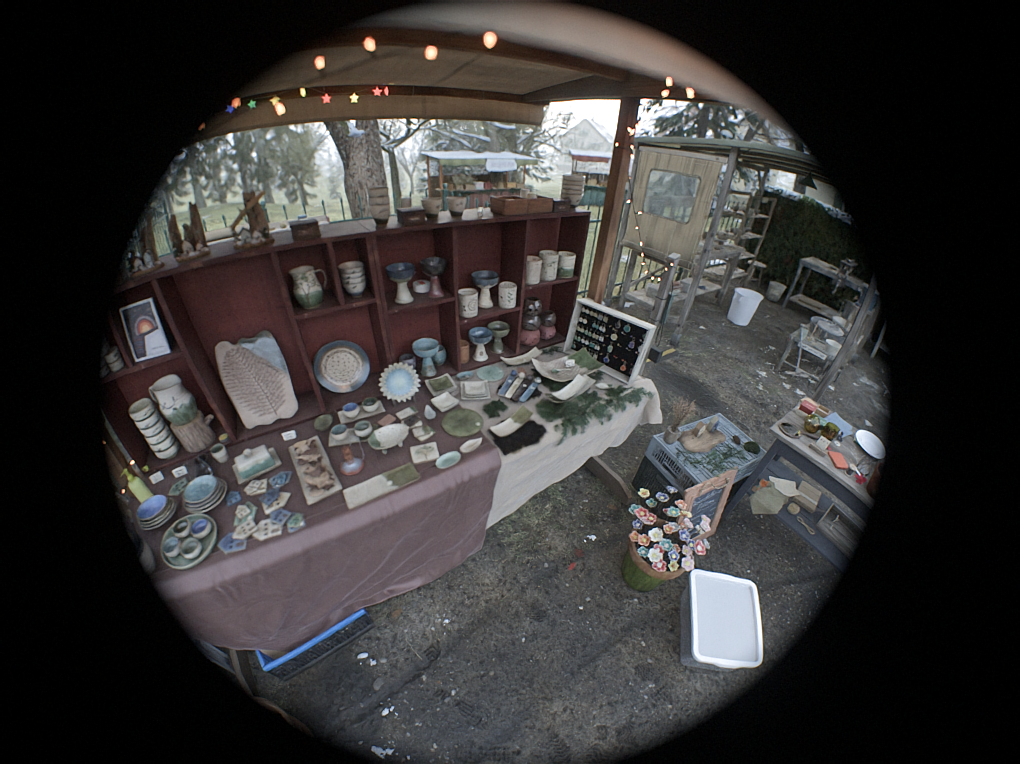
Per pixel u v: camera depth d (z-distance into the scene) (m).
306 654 1.290
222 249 1.062
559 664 1.439
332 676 1.346
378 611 1.598
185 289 1.128
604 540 1.948
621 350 1.811
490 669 1.419
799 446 1.530
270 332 1.390
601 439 1.756
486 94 1.697
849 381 3.393
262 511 1.121
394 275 1.376
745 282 5.402
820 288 4.906
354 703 1.267
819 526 1.636
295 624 1.231
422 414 1.554
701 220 4.485
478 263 1.761
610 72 1.208
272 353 1.395
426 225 1.306
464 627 1.562
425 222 1.321
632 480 2.301
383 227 1.259
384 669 1.393
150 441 1.153
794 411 1.746
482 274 1.757
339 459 1.328
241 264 1.197
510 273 1.769
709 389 3.167
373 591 1.423
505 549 1.894
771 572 1.752
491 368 1.856
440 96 1.623
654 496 2.087
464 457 1.349
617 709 1.279
